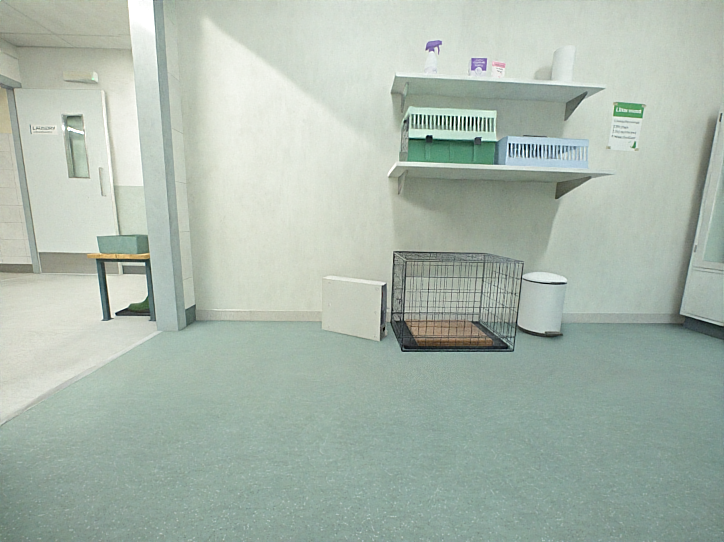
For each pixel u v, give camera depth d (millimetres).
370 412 1059
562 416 1056
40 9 2529
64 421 965
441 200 1931
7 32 2849
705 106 1906
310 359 1458
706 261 1880
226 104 1779
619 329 1987
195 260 1925
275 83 1772
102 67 3161
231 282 1959
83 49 3124
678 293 2116
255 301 1987
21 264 3457
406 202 1924
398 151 1869
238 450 867
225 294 1970
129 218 3433
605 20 1794
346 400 1128
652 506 713
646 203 1996
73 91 3094
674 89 1880
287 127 1816
